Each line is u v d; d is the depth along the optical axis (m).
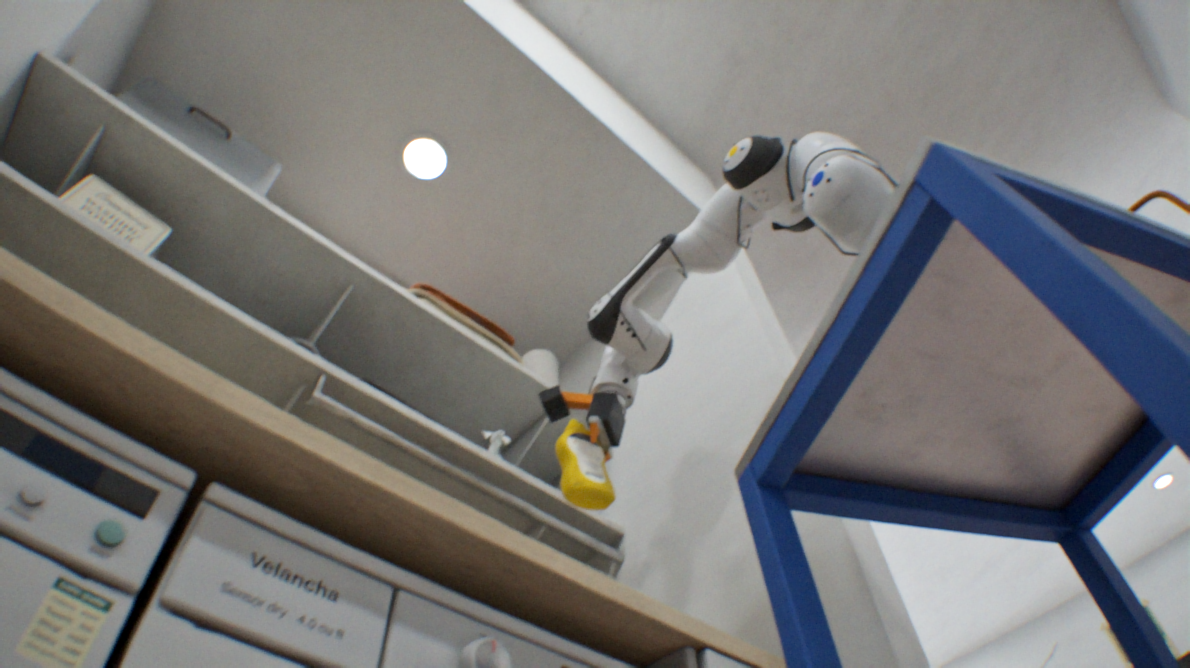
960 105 2.326
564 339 2.193
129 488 0.512
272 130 1.735
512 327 2.155
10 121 1.198
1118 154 2.453
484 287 2.060
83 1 1.178
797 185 1.110
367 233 1.931
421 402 1.689
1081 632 4.293
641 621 0.814
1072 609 4.427
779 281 2.741
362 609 0.598
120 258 1.029
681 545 1.346
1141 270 0.549
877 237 0.522
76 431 0.511
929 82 2.273
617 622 0.813
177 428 0.591
